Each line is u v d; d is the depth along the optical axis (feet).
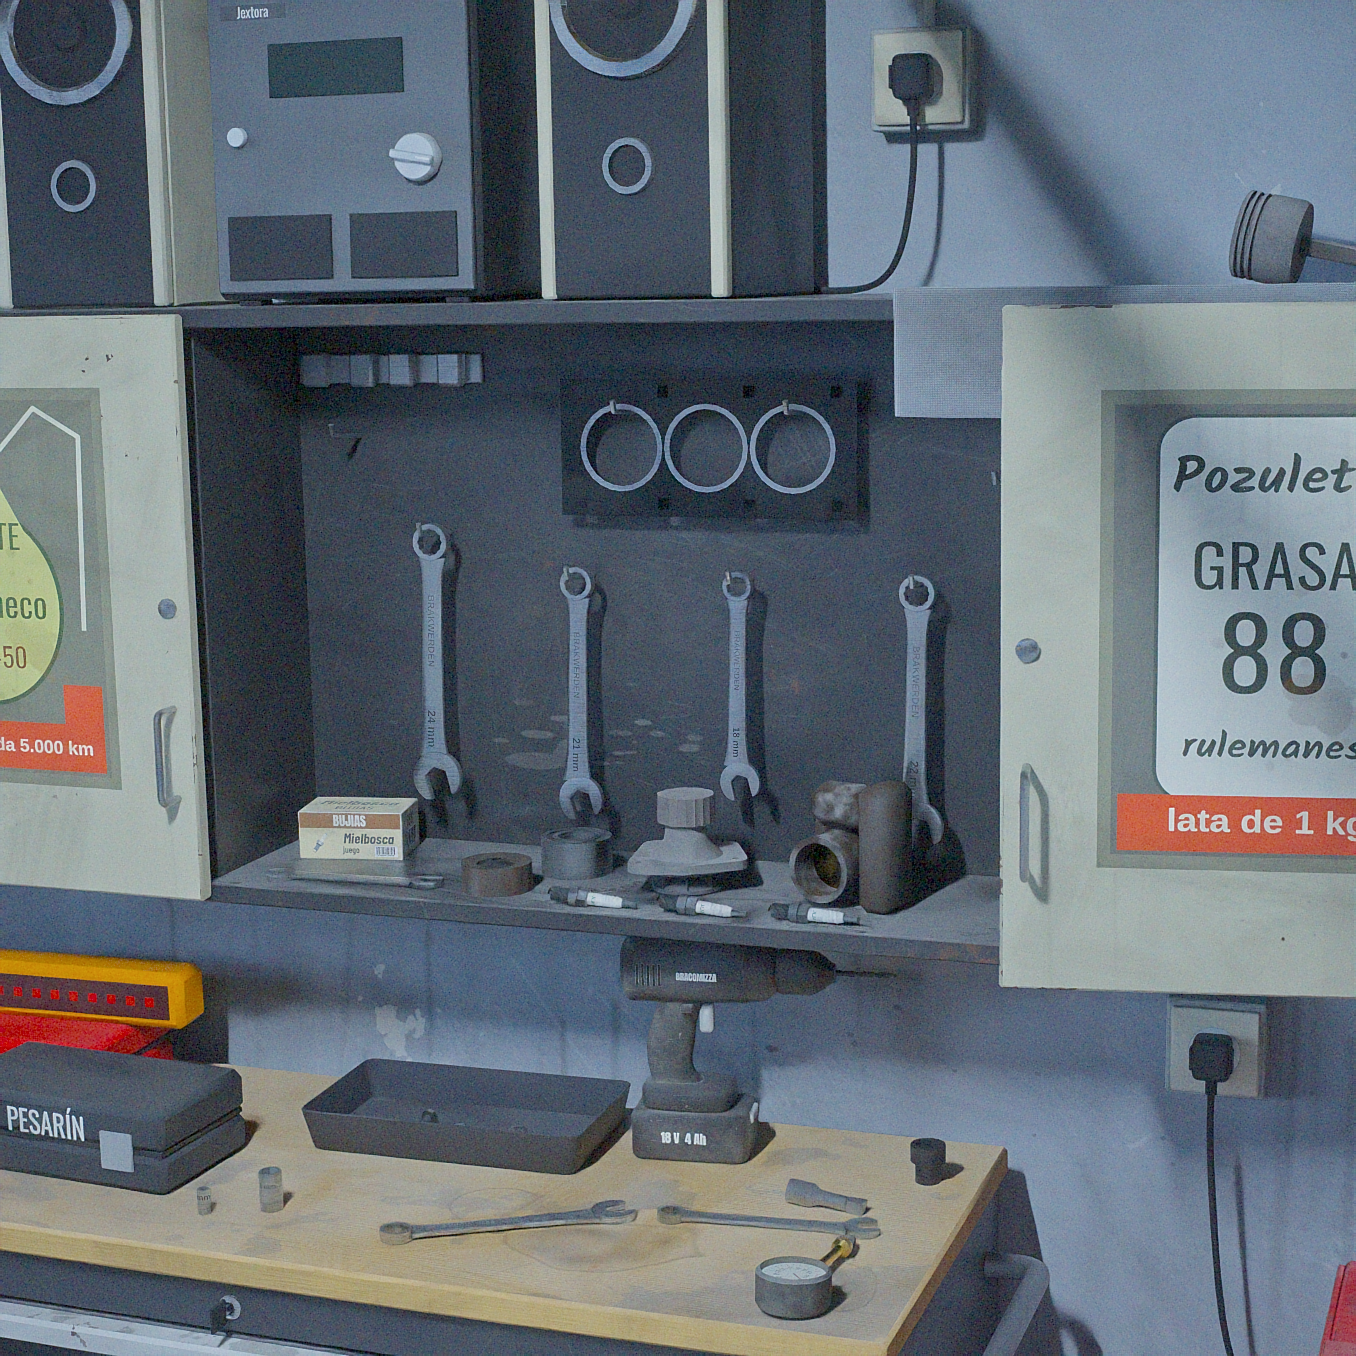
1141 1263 7.959
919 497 7.732
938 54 7.368
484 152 7.348
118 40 7.614
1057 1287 8.071
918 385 6.882
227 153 7.563
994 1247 7.906
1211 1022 7.579
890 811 7.350
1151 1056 7.832
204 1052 9.057
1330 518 6.422
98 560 7.817
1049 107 7.444
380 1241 7.232
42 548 7.882
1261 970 6.662
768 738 8.039
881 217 7.677
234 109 7.530
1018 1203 8.069
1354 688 6.485
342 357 8.304
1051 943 6.757
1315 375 6.369
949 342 6.833
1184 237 7.373
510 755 8.368
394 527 8.373
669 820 7.668
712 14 6.952
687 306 7.082
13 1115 7.766
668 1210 7.389
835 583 7.873
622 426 8.031
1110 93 7.375
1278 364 6.382
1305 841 6.578
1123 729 6.618
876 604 7.839
